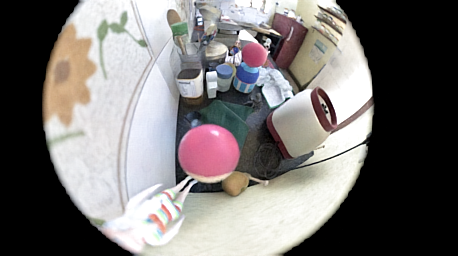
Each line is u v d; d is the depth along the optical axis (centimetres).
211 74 27.1
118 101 8.0
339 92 39.4
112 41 5.3
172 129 26.6
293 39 98.4
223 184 17.9
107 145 5.5
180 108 34.1
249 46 22.3
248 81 30.5
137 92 12.0
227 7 108.1
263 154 25.1
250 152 25.8
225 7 108.5
